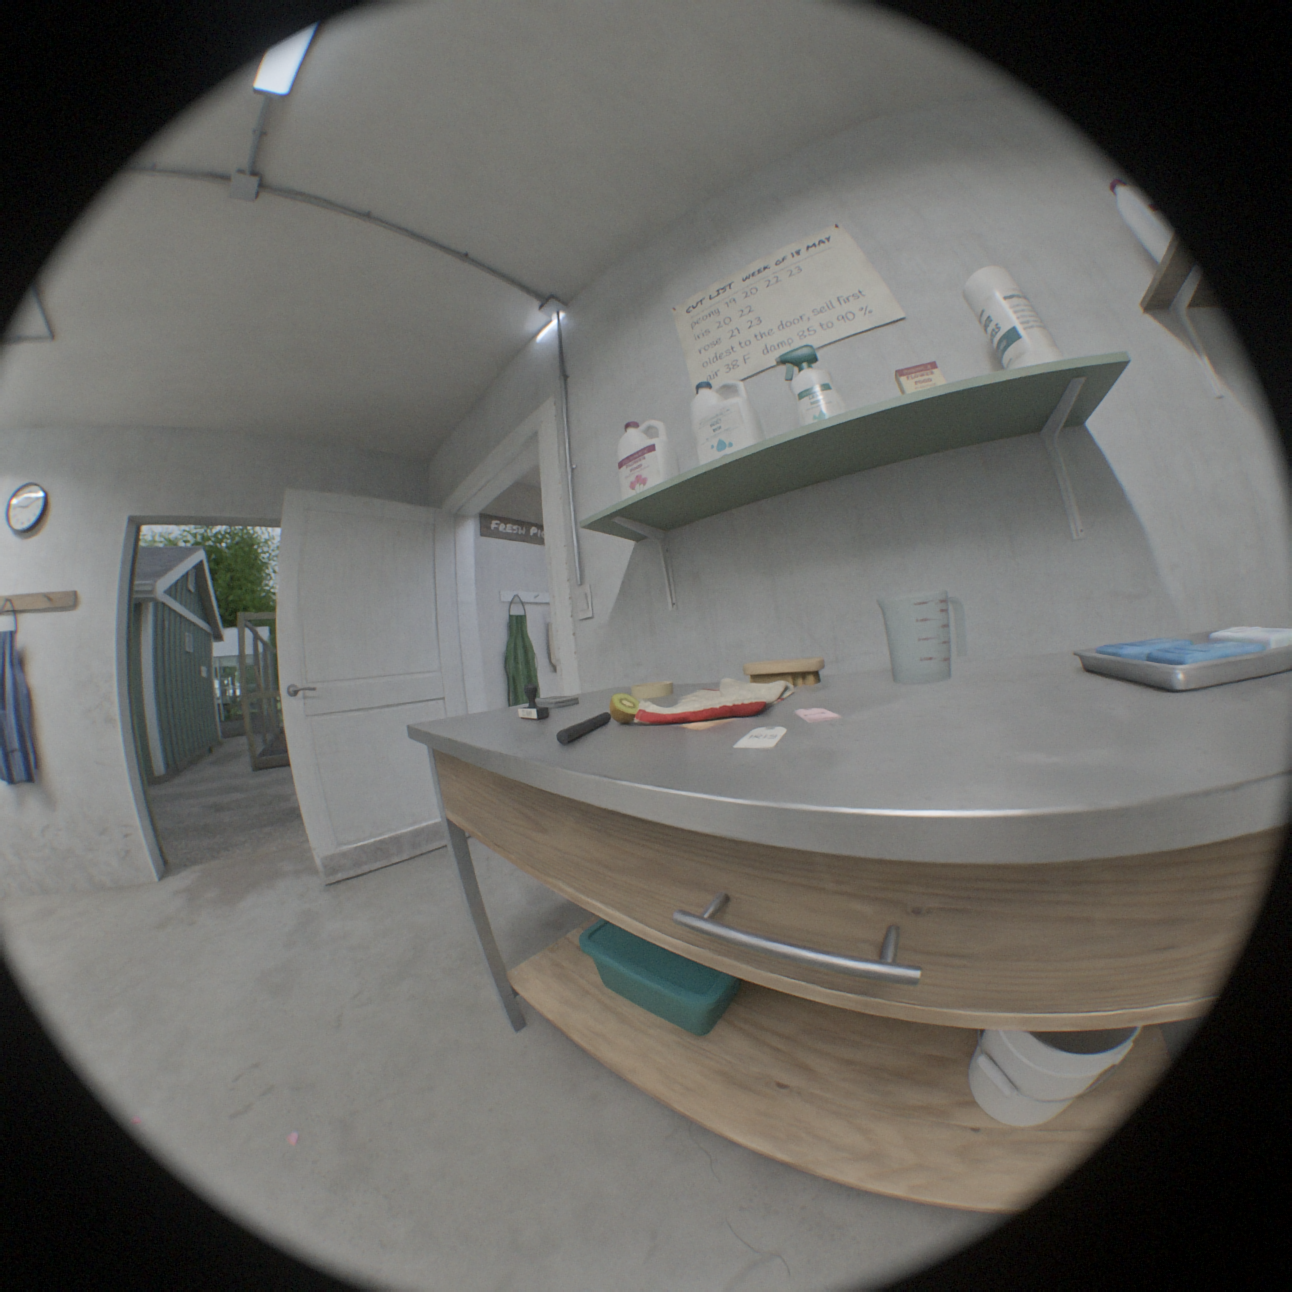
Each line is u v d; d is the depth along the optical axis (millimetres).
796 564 775
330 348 1118
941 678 415
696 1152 285
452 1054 528
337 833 1340
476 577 2680
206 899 830
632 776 268
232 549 12657
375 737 1587
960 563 530
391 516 1737
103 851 558
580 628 1283
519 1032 631
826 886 188
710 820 212
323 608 1442
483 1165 244
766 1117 267
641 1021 533
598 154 554
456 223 738
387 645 1695
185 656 3444
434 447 2253
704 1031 472
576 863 362
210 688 4630
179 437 1020
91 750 635
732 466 641
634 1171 255
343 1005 599
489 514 2784
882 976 122
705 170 615
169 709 2657
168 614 2831
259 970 601
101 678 734
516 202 709
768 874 216
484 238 839
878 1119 193
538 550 3163
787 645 803
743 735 346
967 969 114
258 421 1339
